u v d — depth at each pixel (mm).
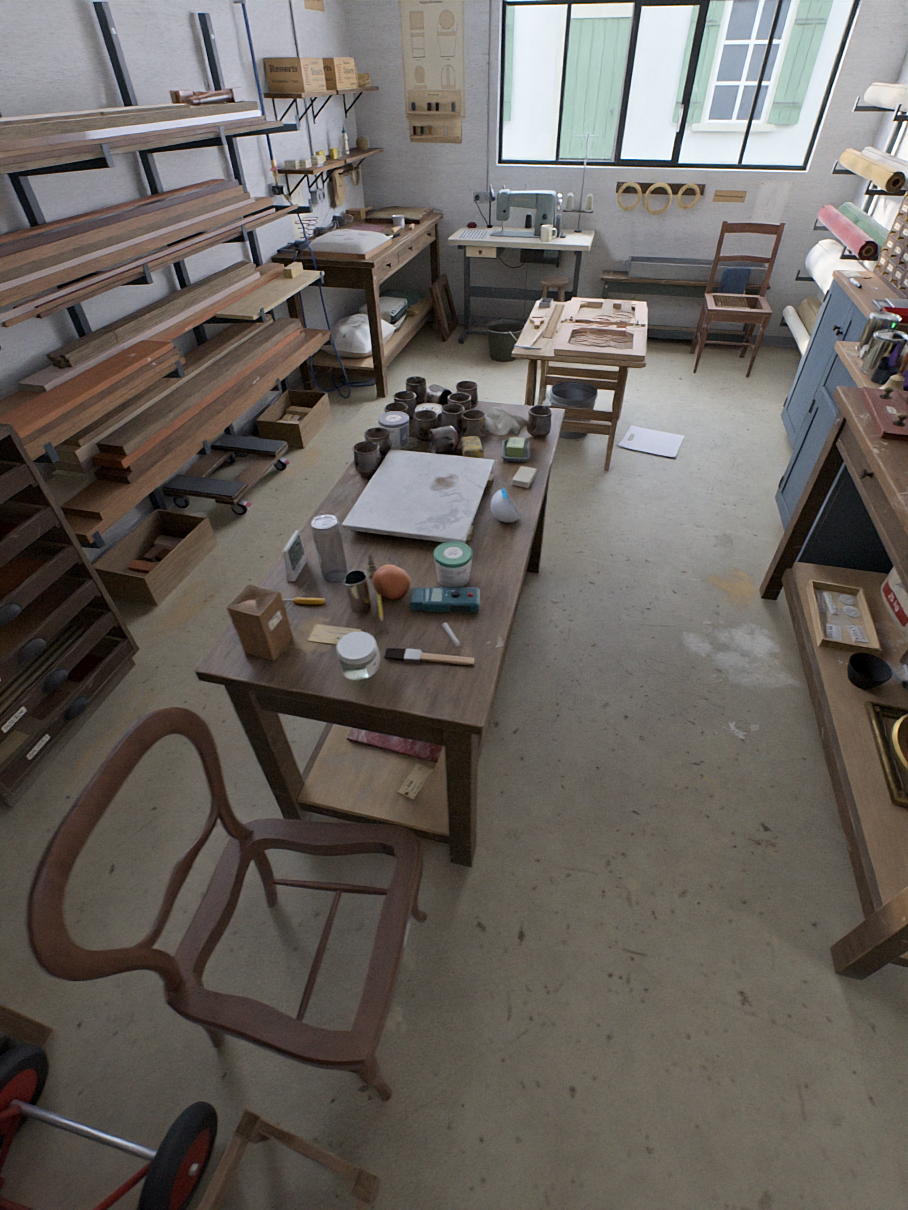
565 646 2344
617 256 4636
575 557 2764
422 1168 1239
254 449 3240
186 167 2849
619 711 2108
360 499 1697
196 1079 1351
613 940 1559
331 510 1730
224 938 1568
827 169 4010
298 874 1691
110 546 2737
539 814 1821
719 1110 1305
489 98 4161
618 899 1635
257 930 1582
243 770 1941
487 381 4295
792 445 3356
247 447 3256
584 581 2636
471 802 1442
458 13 3916
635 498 3134
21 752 1805
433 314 5073
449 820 1533
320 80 3473
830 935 1564
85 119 1861
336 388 4178
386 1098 1317
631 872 1689
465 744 1274
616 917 1600
